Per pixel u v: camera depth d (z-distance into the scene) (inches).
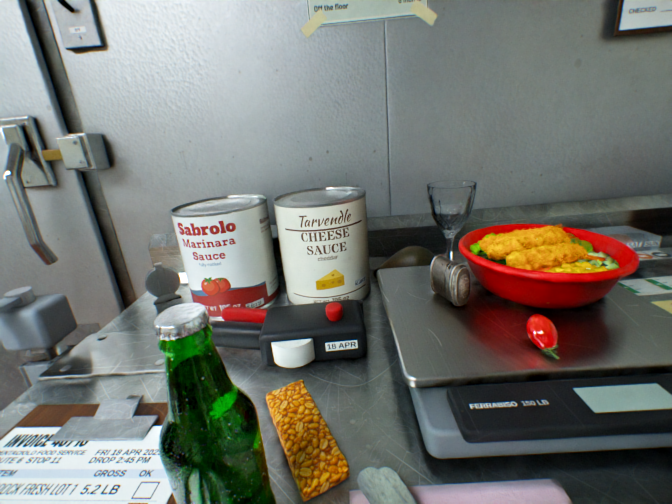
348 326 15.82
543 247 15.69
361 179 27.09
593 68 24.32
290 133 26.00
